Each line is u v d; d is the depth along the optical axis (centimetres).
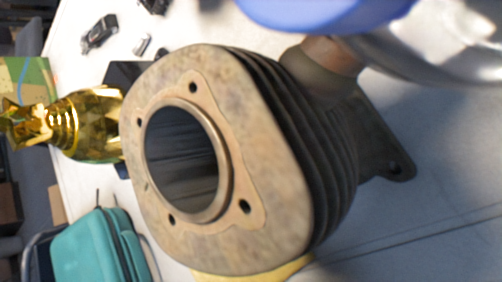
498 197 17.1
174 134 22.6
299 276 26.1
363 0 5.7
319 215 13.3
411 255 20.1
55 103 33.7
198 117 17.2
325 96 16.2
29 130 30.9
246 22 30.4
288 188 13.4
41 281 76.8
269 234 14.2
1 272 367.9
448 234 18.7
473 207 17.8
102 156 32.3
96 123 31.5
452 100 18.5
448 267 18.7
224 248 16.3
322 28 6.4
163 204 19.7
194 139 23.4
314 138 14.6
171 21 39.7
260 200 14.5
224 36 32.7
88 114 31.7
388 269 21.1
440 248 19.0
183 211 18.3
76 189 64.5
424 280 19.6
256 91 14.8
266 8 7.3
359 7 5.9
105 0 54.2
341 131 16.5
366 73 22.2
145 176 22.2
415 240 20.0
